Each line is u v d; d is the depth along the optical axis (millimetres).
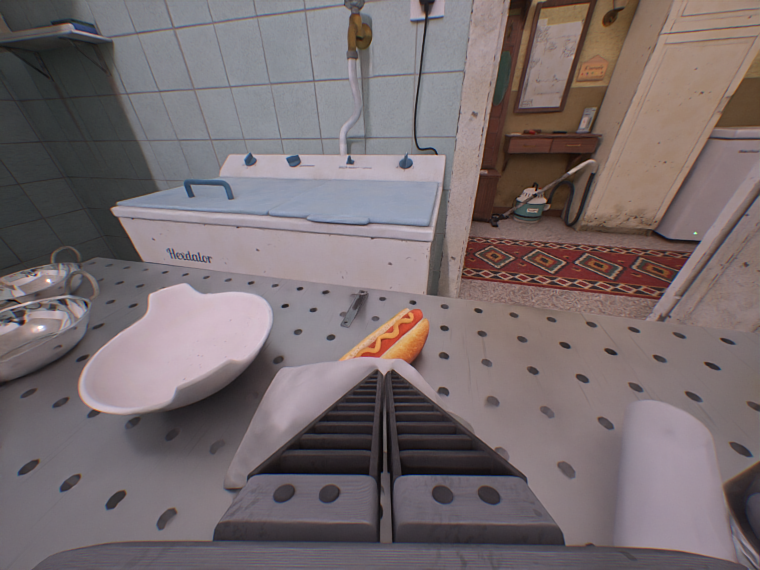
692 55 1712
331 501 53
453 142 755
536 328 358
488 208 2617
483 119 702
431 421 95
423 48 644
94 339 361
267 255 559
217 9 735
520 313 386
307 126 836
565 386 280
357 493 55
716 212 1996
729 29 1620
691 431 238
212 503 201
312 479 59
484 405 264
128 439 244
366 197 580
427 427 87
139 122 987
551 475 211
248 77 806
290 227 502
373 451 70
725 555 171
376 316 390
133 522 193
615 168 2117
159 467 223
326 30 696
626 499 197
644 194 2156
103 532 188
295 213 498
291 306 415
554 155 2568
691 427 241
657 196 2141
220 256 598
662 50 1735
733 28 1614
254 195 638
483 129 725
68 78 968
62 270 487
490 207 2607
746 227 846
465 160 764
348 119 795
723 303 898
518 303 1527
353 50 616
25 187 1118
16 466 227
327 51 720
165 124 963
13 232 1100
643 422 246
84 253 1325
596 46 2123
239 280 488
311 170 808
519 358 314
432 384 286
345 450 71
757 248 820
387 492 204
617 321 366
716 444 228
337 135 827
